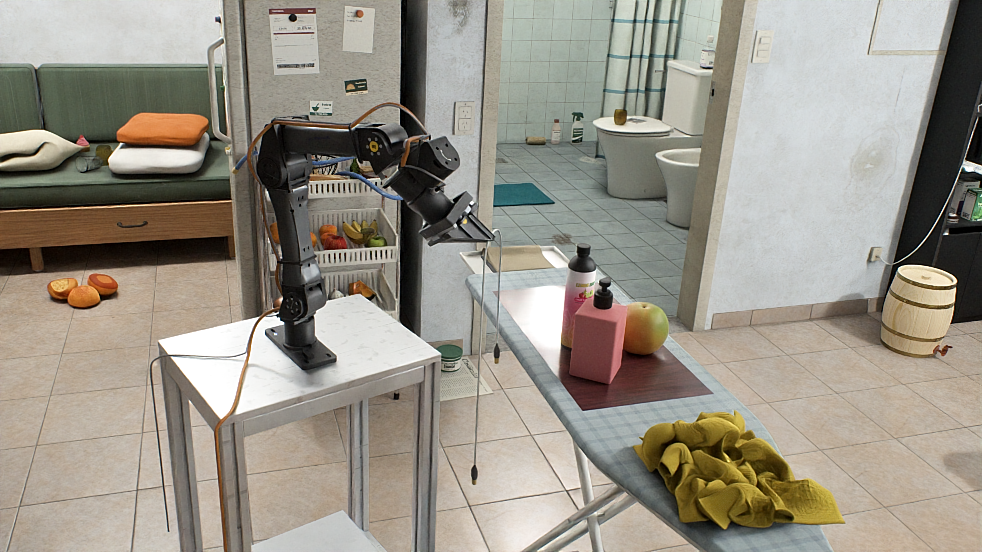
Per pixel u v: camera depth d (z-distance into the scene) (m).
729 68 3.324
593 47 6.462
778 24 3.288
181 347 1.735
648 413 1.472
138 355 3.298
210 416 1.559
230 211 4.088
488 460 2.786
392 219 3.180
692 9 5.483
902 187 3.781
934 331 3.543
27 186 3.805
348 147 1.497
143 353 3.314
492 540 2.435
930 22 3.494
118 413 2.929
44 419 2.876
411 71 3.160
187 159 3.982
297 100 2.912
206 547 2.353
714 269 3.642
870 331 3.822
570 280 1.612
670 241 4.753
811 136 3.532
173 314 3.631
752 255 3.675
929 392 3.344
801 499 1.254
